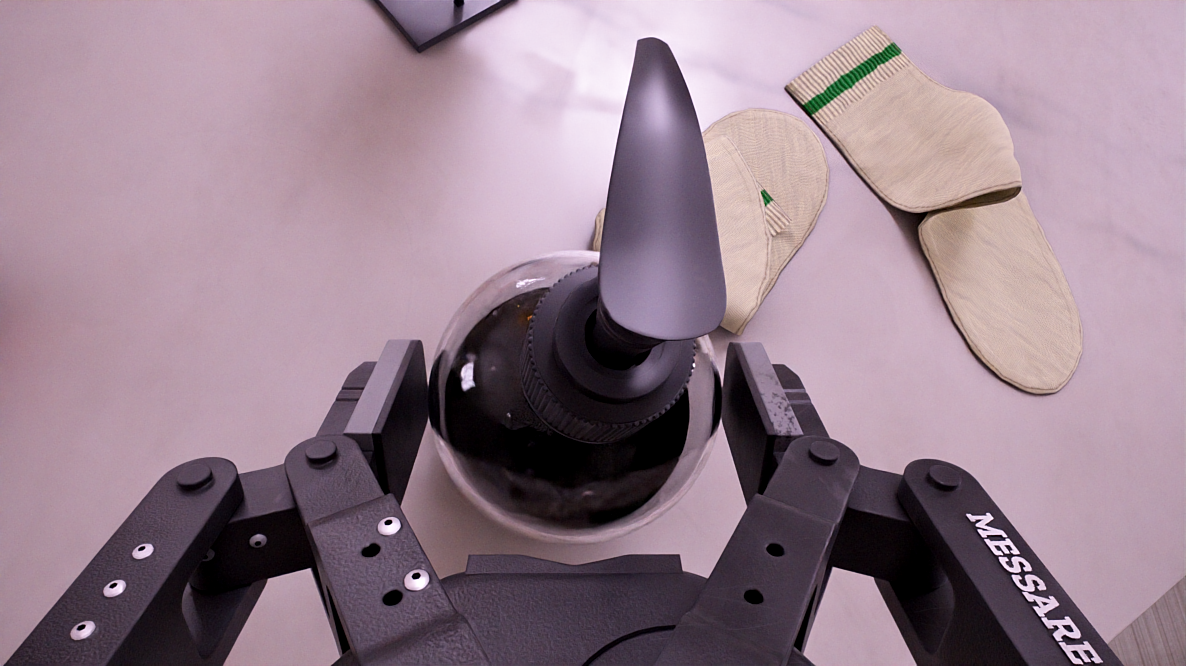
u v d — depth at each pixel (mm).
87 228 255
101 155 263
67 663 83
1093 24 368
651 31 320
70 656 84
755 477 135
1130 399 309
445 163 285
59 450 234
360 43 294
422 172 282
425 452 253
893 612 120
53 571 224
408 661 76
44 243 251
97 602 91
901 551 117
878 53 335
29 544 225
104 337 246
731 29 328
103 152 263
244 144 273
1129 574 286
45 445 233
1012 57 352
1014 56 353
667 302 88
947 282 307
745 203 293
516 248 280
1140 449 303
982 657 95
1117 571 286
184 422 242
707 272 92
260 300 258
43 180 257
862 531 118
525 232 283
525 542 250
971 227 317
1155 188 345
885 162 319
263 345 254
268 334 255
